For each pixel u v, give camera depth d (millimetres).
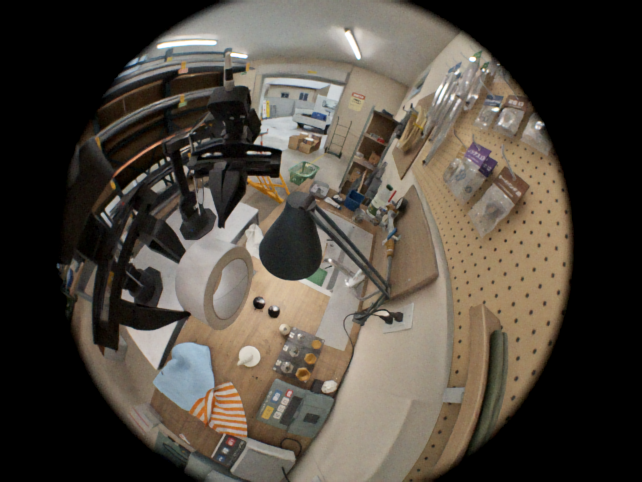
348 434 160
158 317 68
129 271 228
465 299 150
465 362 87
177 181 349
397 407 143
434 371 140
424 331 228
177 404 134
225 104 88
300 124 5044
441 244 296
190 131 194
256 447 122
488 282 113
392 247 476
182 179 365
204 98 849
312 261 297
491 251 121
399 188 793
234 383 283
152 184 707
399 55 611
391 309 398
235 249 146
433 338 193
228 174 151
